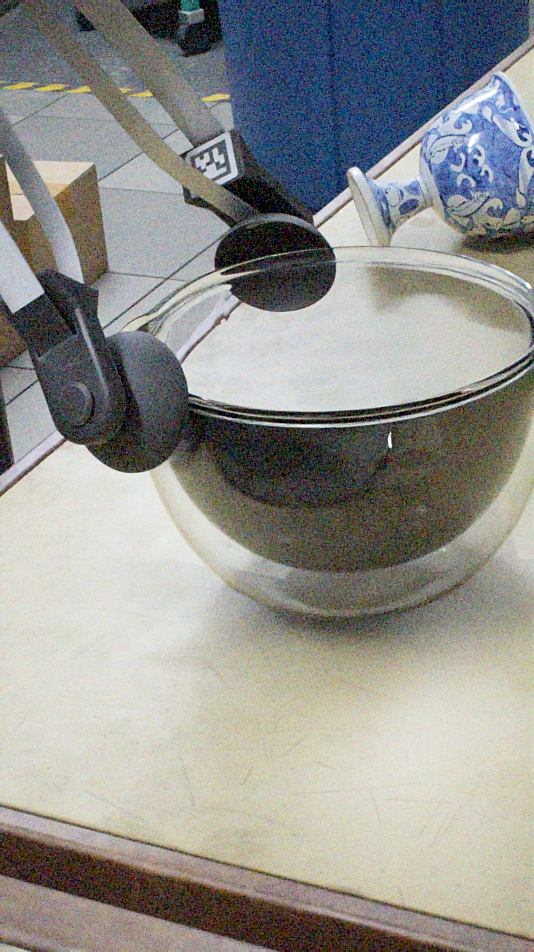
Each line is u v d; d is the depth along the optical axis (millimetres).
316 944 463
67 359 515
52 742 529
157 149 594
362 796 496
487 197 798
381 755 511
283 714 532
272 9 2878
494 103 799
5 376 2576
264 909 465
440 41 2860
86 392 509
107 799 504
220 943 231
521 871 464
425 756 509
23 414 2465
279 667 553
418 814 488
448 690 535
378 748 514
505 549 601
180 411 519
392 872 468
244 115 3047
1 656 570
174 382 518
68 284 512
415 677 542
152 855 481
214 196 610
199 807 498
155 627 577
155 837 488
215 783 506
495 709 525
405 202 814
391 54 2855
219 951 230
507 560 595
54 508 650
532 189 796
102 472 671
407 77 2876
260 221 613
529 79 1046
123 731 531
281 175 3024
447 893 460
